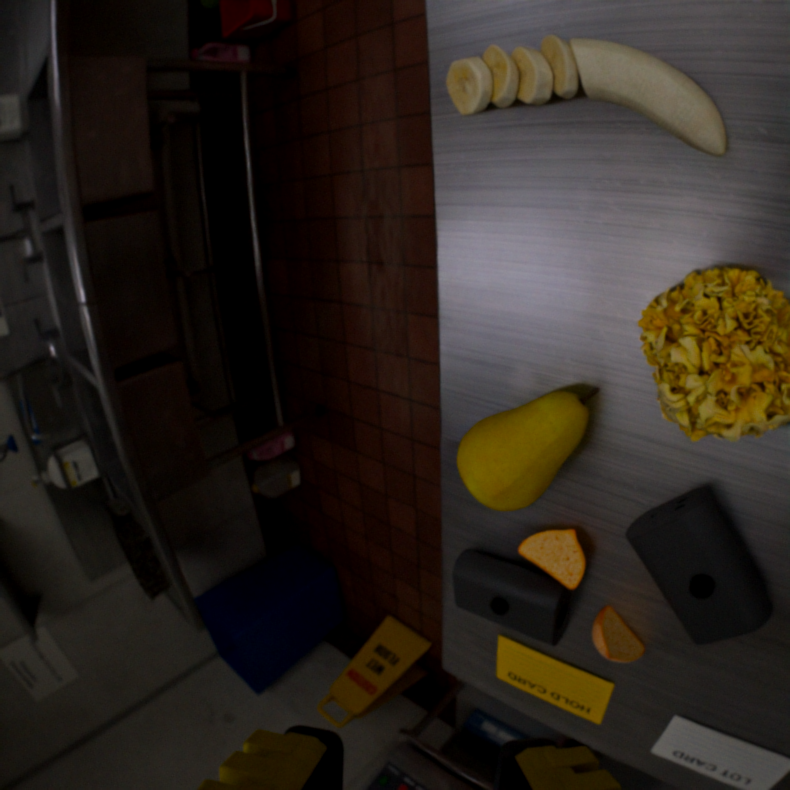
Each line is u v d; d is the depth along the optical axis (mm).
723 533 245
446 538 447
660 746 354
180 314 1738
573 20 215
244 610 2213
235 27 1351
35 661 1661
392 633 2285
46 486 1637
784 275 199
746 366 187
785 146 175
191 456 1586
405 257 1505
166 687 2293
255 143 1780
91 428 1664
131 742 1939
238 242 2091
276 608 2245
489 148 284
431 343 1564
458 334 356
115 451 1767
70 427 1687
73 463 1599
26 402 1395
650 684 344
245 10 1430
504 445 295
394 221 1480
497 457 295
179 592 1554
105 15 1300
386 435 1871
